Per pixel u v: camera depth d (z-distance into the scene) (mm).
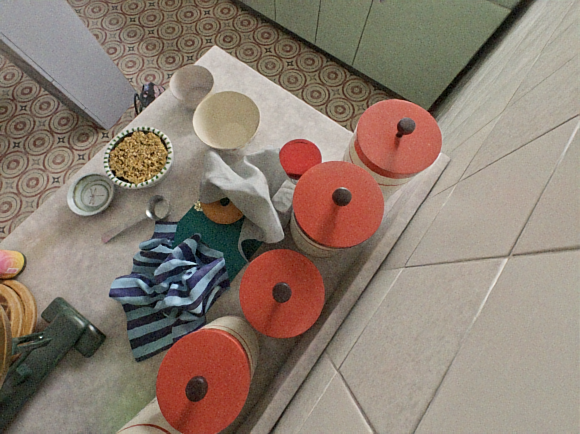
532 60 409
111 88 1453
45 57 1121
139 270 473
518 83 393
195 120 493
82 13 1837
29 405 418
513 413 103
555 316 114
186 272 414
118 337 445
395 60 1364
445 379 145
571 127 197
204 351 300
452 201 311
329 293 464
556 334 108
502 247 175
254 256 483
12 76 1687
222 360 298
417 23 1160
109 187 510
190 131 558
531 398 101
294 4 1485
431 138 354
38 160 1517
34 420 412
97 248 488
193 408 285
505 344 126
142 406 417
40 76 1201
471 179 304
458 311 172
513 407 104
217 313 455
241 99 515
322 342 360
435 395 144
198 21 1811
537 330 117
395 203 496
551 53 351
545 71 326
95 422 411
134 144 491
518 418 100
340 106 1611
